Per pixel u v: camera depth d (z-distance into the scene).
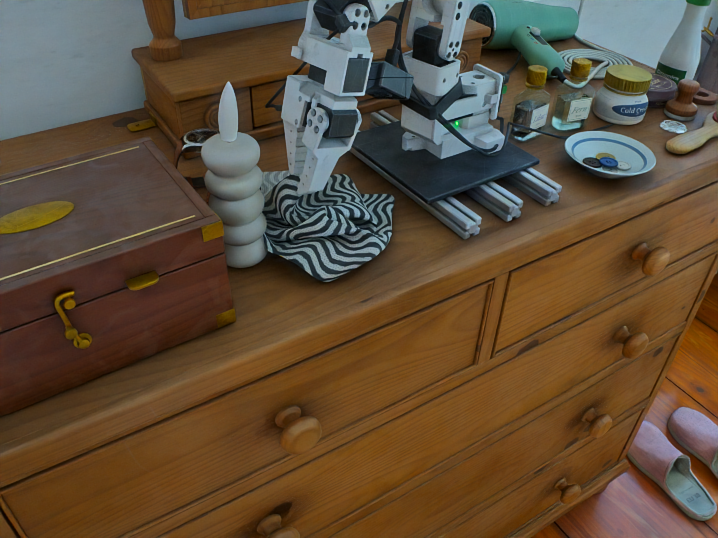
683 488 1.389
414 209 0.656
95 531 0.534
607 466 1.294
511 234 0.624
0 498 0.451
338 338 0.538
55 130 0.783
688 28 0.872
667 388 1.640
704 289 1.014
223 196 0.519
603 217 0.670
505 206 0.632
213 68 0.726
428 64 0.606
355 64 0.502
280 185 0.580
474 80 0.672
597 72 0.953
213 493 0.591
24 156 0.731
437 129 0.647
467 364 0.722
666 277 0.897
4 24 0.716
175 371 0.477
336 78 0.503
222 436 0.555
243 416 0.555
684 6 1.395
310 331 0.515
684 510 1.355
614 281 0.813
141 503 0.546
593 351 0.905
